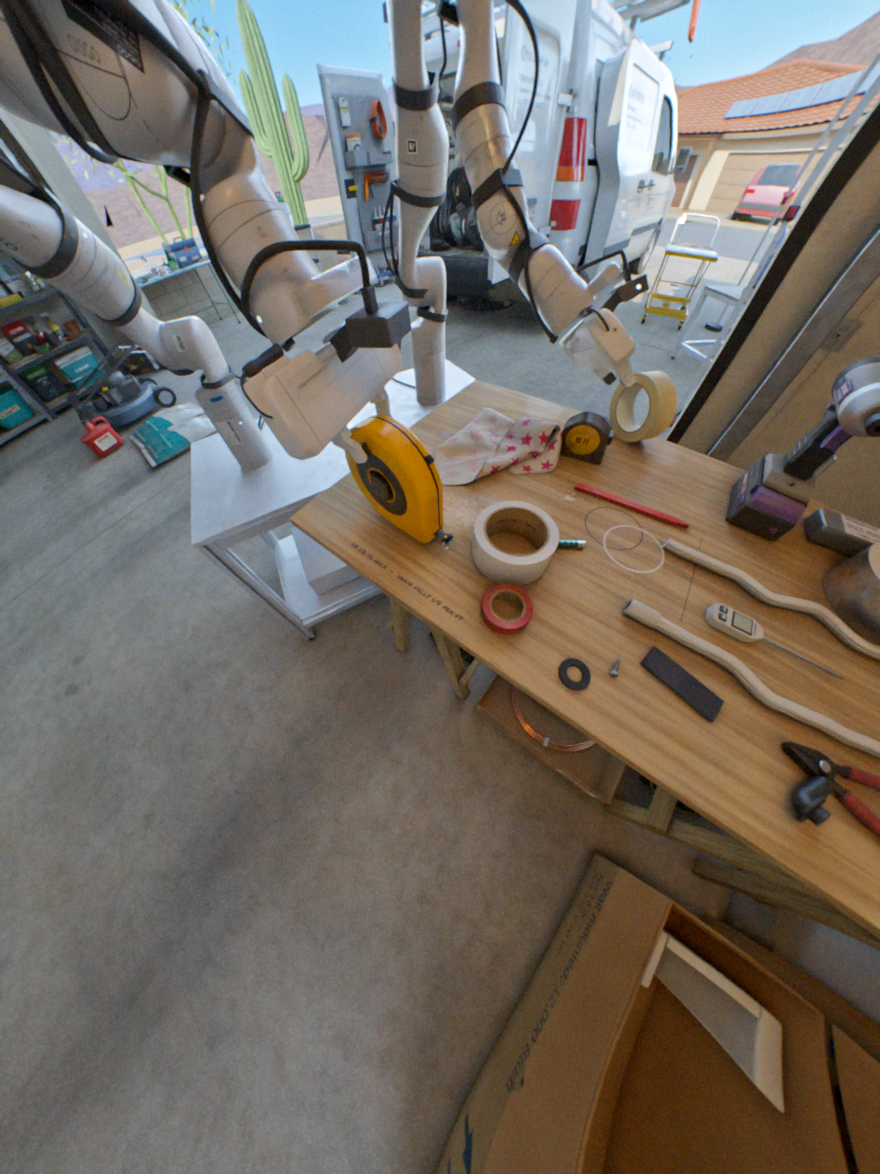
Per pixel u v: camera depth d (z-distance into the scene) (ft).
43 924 2.276
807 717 0.837
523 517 1.281
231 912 2.387
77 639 4.066
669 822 1.995
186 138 0.512
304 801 2.887
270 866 2.589
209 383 1.839
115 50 0.395
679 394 6.687
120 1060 1.832
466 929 2.281
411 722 3.253
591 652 1.065
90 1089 1.772
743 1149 1.189
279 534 4.936
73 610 4.367
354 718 3.310
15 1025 1.946
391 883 2.493
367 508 1.544
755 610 1.099
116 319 1.282
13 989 2.047
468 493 1.556
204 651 3.858
